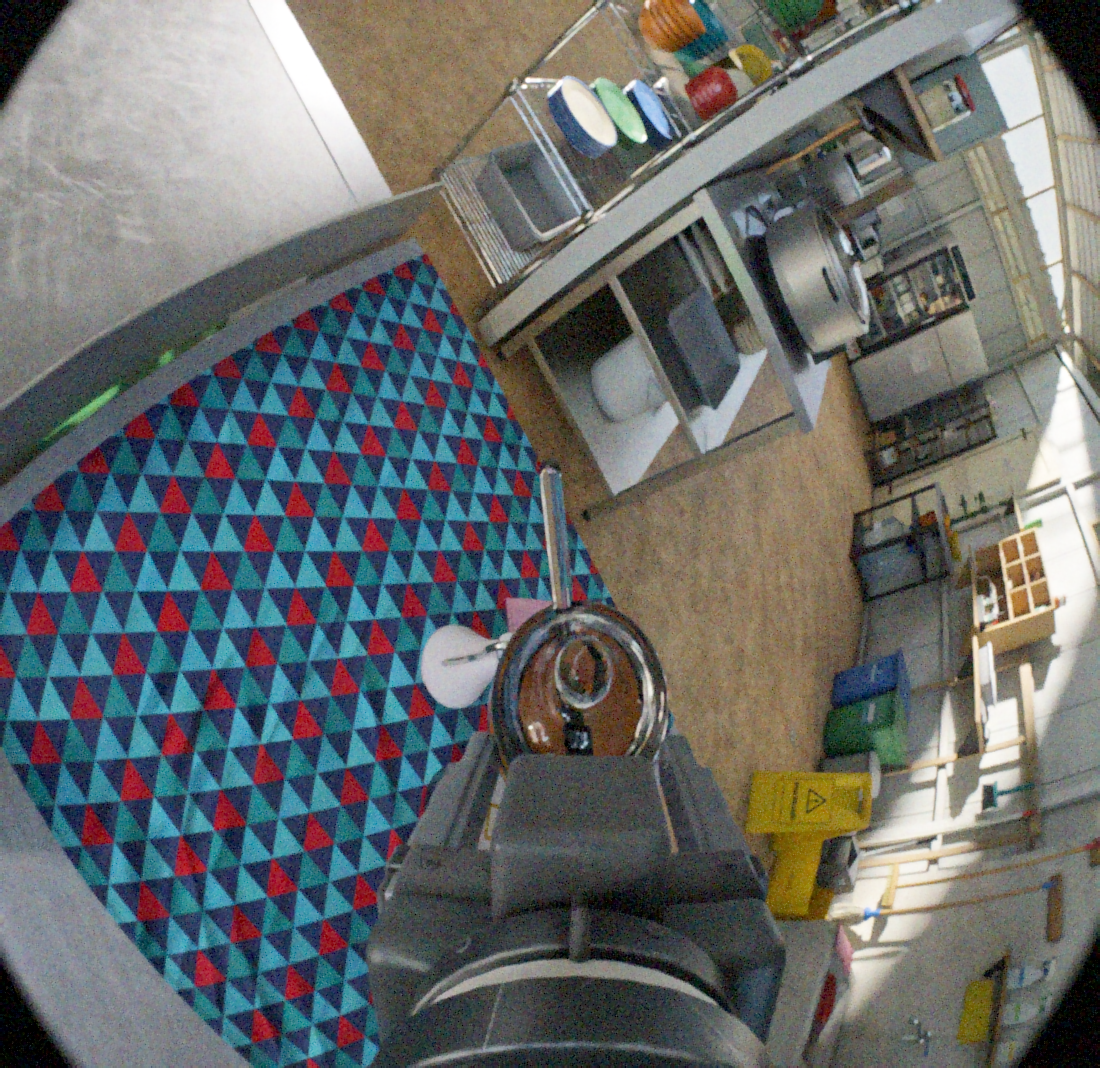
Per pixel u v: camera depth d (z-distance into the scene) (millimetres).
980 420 5033
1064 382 4316
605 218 1519
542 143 1984
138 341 331
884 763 3041
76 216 323
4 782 228
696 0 1298
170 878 300
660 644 2246
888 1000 1938
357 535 474
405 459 524
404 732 463
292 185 489
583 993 63
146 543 345
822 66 1021
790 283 1402
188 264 401
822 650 3507
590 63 3201
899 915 2266
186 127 409
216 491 392
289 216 482
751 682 2712
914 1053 1616
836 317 1383
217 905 318
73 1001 214
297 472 446
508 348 1921
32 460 304
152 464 358
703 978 77
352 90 1741
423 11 2136
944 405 5960
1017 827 2105
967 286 4894
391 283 554
